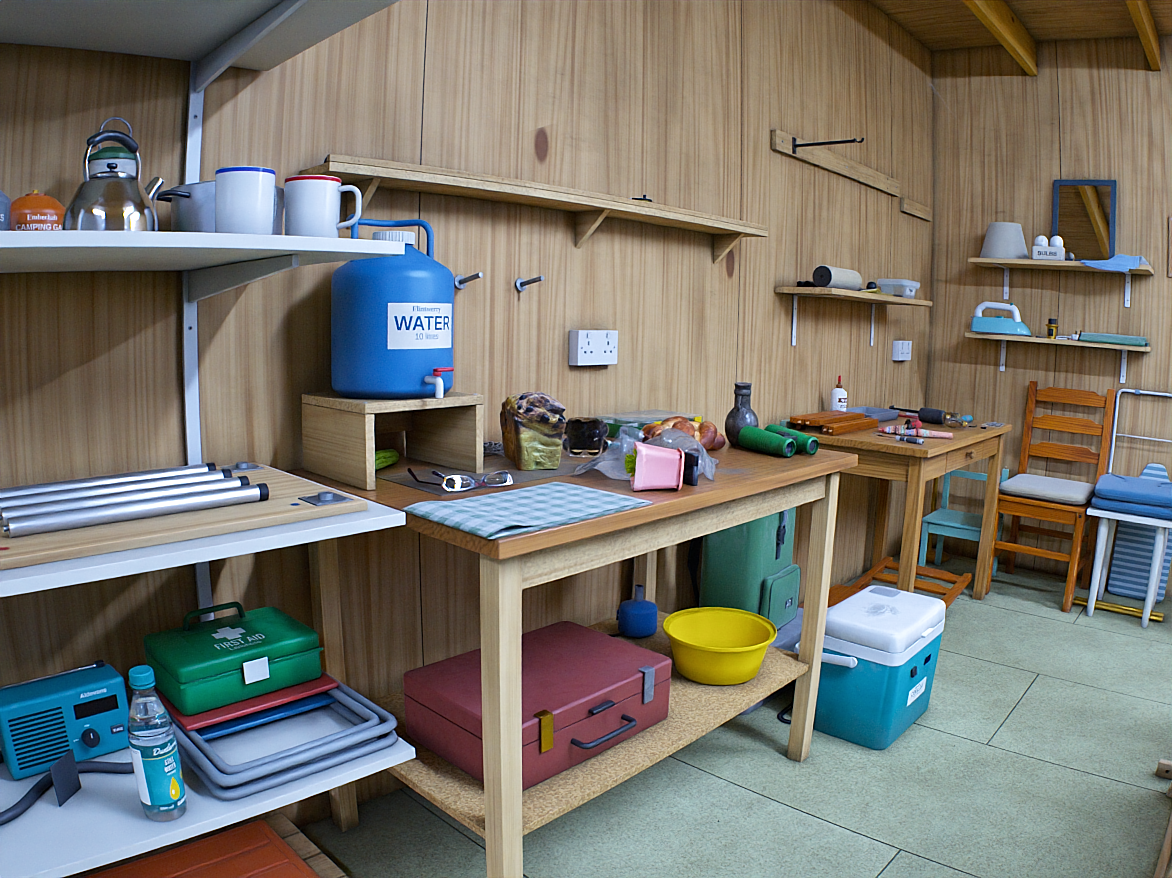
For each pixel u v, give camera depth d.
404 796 1.810
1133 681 2.314
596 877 1.538
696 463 1.490
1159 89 2.882
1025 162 3.389
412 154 1.660
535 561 1.224
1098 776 1.785
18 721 0.984
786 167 2.714
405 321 1.414
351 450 1.415
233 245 0.928
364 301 1.401
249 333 1.460
